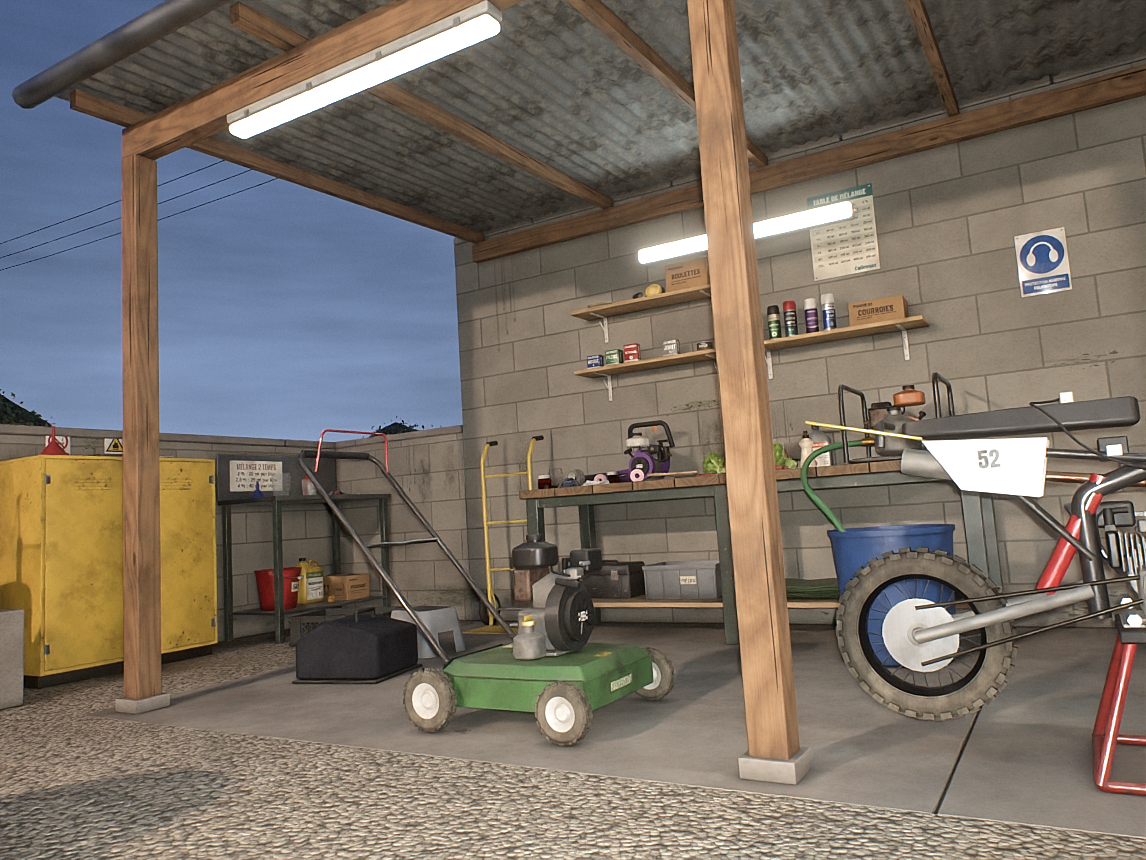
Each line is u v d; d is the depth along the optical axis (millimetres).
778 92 3961
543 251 5468
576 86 3731
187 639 4611
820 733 2388
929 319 4251
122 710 3295
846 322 4459
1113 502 2040
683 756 2251
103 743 2812
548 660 2666
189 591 4652
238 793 2177
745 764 2031
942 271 4234
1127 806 1716
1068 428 2009
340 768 2345
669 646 4044
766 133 4462
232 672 4096
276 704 3265
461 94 3721
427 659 4111
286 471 5880
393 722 2846
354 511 6174
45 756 2687
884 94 4104
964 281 4179
